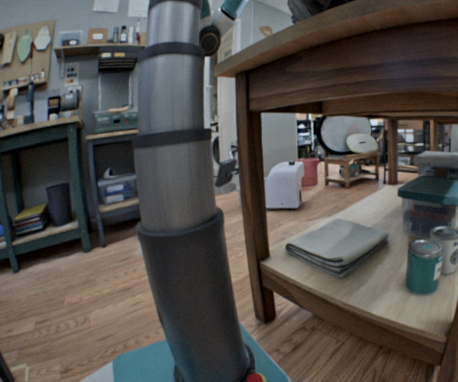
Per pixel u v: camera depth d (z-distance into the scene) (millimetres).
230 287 392
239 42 2934
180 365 329
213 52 735
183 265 305
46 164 1195
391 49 452
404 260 796
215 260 350
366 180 3548
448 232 703
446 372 427
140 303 878
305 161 3257
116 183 1862
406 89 447
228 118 3590
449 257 663
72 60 1305
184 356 320
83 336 554
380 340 553
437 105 791
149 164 285
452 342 418
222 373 349
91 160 1257
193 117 327
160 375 359
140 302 885
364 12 403
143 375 342
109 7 1511
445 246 663
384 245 924
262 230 849
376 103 946
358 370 651
